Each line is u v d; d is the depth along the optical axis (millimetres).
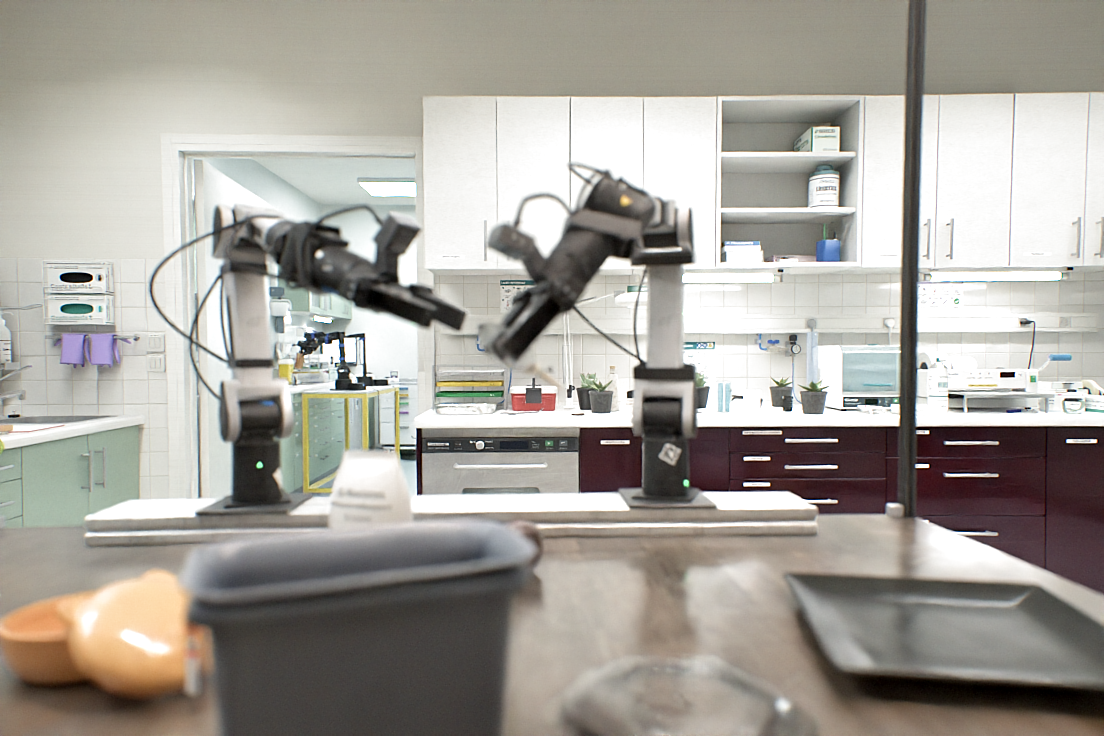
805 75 3504
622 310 3515
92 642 596
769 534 1134
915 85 1232
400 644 473
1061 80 3528
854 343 3542
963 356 3554
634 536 1121
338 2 3451
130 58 3441
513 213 3160
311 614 441
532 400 3167
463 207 3155
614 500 1186
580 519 1121
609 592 864
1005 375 3205
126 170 3457
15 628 677
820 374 3353
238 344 1143
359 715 468
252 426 1125
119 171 3456
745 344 3532
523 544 524
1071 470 2980
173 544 1094
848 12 3498
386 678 472
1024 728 564
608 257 865
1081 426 2976
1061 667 650
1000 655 672
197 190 3584
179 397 3475
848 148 3283
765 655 689
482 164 3151
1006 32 3516
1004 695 616
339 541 561
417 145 3459
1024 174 3197
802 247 3501
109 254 3468
